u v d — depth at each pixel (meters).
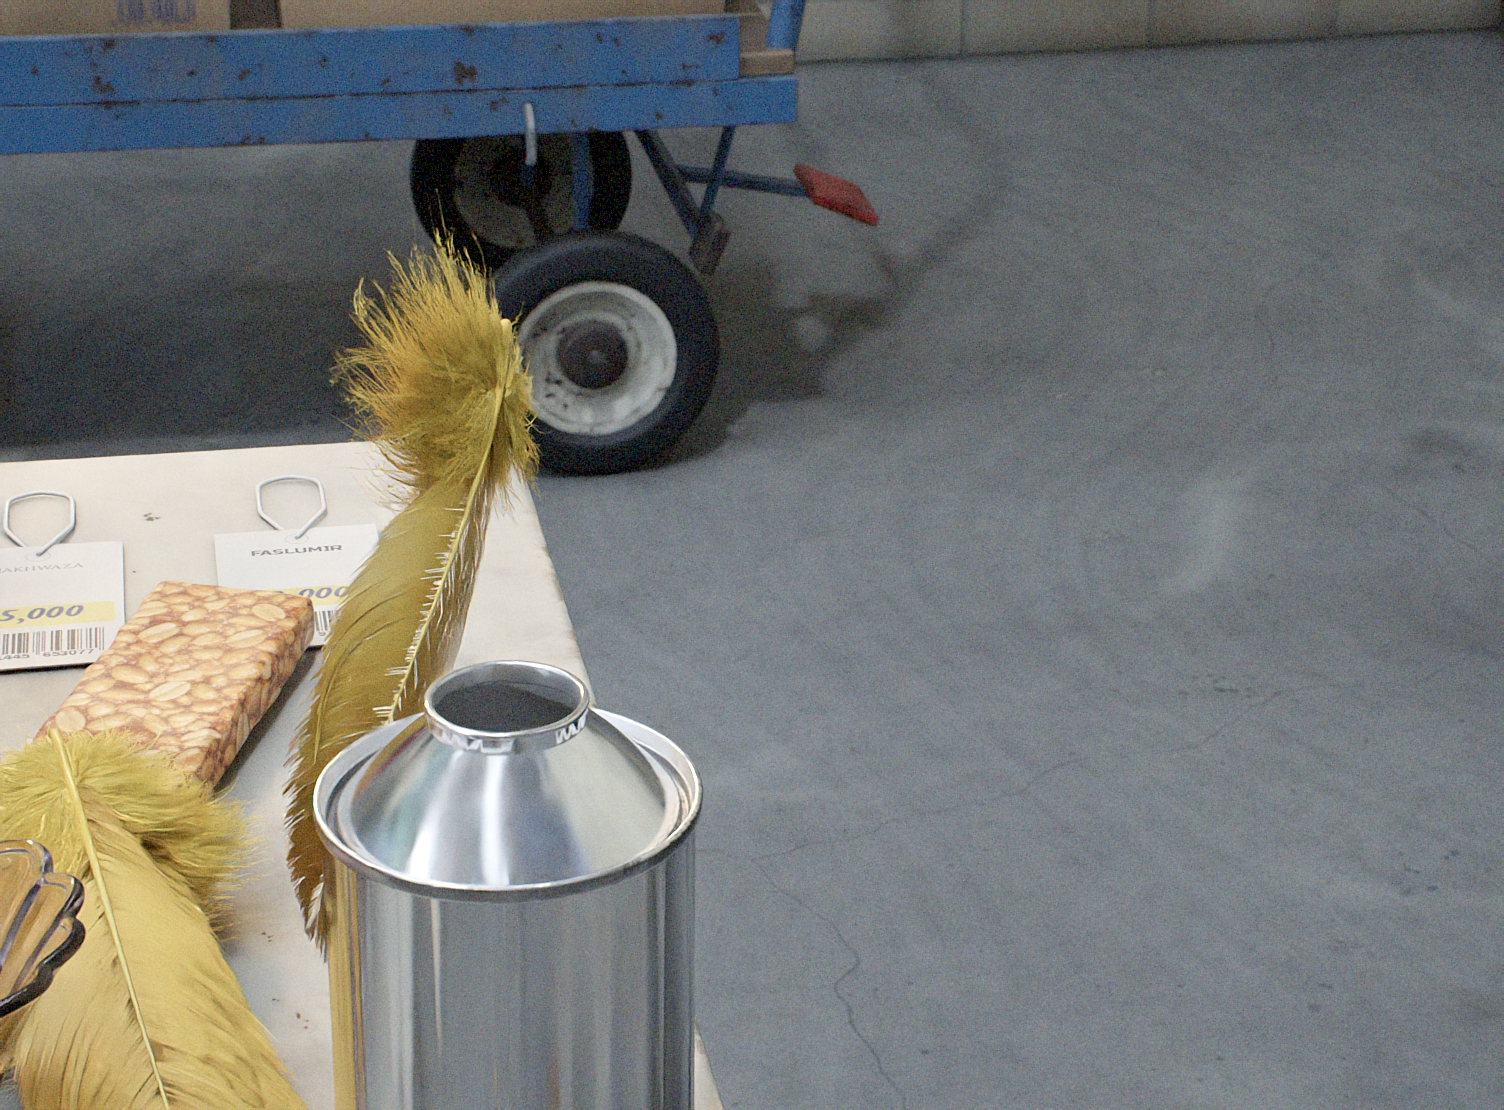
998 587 2.619
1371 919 2.148
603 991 0.535
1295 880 2.193
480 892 0.519
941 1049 1.998
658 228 3.442
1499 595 2.616
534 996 0.530
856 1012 2.035
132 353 3.079
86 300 3.211
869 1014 2.033
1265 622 2.565
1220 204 3.534
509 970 0.527
